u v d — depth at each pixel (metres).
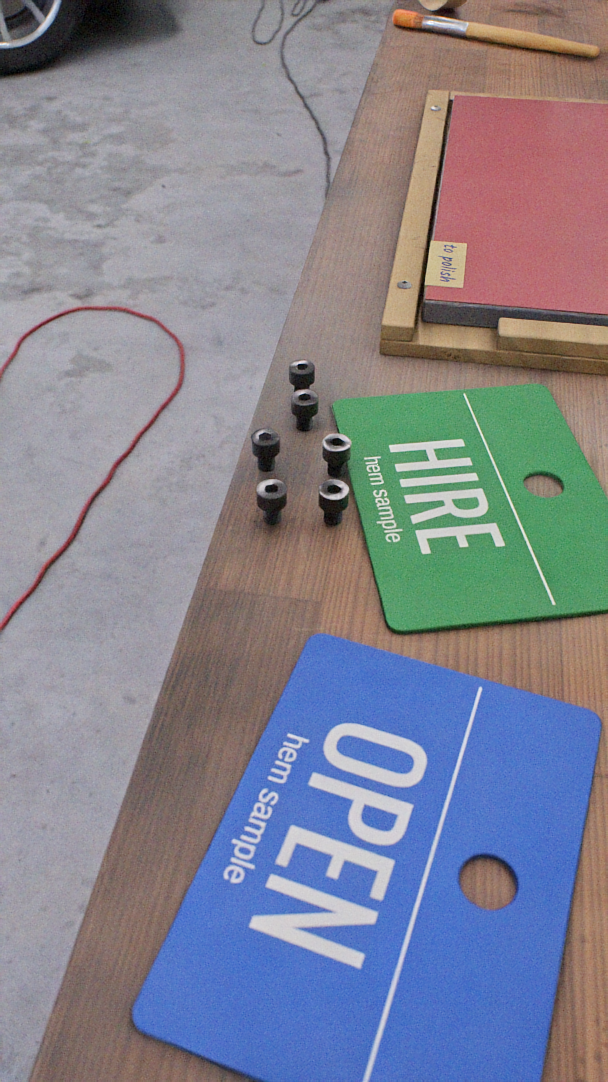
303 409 0.429
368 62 3.605
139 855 0.290
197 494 1.828
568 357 0.471
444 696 0.330
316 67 3.564
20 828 1.324
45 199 2.755
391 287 0.500
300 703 0.327
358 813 0.297
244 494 0.410
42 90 3.390
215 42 3.774
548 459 0.422
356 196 0.621
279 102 3.307
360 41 3.783
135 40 3.791
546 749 0.314
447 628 0.354
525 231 0.536
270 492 0.391
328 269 0.551
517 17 0.899
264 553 0.384
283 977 0.261
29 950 1.203
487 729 0.320
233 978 0.261
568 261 0.511
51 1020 0.257
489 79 0.779
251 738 0.321
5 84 3.433
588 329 0.470
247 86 3.420
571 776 0.307
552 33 0.865
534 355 0.473
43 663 1.533
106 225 2.637
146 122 3.175
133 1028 0.255
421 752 0.313
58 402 2.042
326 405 0.456
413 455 0.424
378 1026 0.252
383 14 4.041
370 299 0.527
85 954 0.269
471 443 0.431
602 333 0.467
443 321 0.490
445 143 0.661
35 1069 0.248
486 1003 0.257
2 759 1.404
